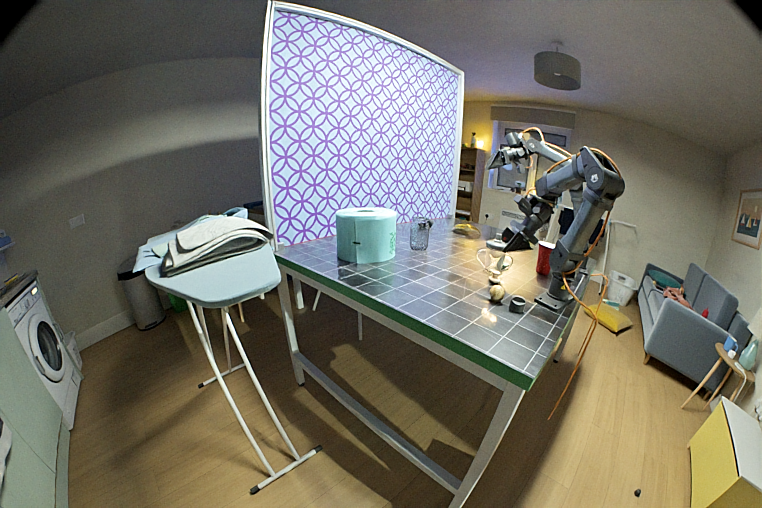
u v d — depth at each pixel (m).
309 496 0.907
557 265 0.651
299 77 0.711
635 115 1.569
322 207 1.095
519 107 2.703
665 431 1.032
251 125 1.929
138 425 1.047
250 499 0.863
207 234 0.499
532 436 1.139
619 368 1.542
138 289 1.621
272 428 1.162
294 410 1.262
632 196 2.249
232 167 2.031
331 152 0.989
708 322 1.031
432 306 0.630
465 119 3.374
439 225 1.484
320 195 1.059
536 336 0.537
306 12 0.517
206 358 1.553
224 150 1.888
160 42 0.696
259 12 0.813
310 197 1.031
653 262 2.364
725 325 0.965
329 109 0.872
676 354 1.285
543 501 0.862
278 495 0.896
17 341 0.502
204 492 0.847
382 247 0.864
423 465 0.817
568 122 2.363
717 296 1.061
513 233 0.805
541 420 1.216
